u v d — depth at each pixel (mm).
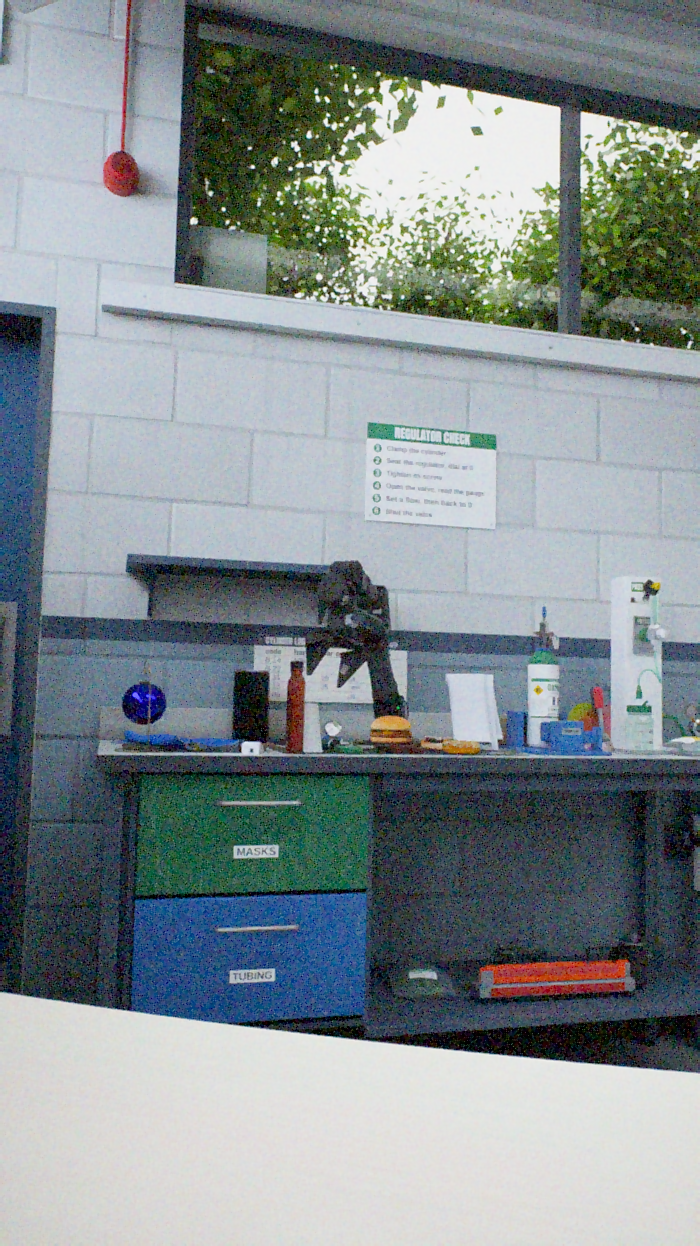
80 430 2599
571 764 2259
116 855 2012
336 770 2113
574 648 2928
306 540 2738
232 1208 484
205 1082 638
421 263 11683
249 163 6140
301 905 2093
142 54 2722
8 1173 513
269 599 2696
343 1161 535
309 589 2729
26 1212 475
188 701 2617
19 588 2672
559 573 2935
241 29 2909
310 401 2773
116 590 2591
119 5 2716
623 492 3014
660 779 2359
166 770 2019
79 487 2587
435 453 2852
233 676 2654
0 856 2606
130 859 2028
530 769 2232
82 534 2579
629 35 3149
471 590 2855
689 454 3086
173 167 2721
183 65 2855
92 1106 597
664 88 3212
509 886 2815
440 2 2922
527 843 2840
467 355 2911
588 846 2891
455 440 2872
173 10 2755
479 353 2892
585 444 2992
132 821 2035
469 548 2864
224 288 2937
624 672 2668
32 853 2485
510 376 2944
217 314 2669
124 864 2288
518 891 2823
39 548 2543
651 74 3160
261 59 5217
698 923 2816
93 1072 650
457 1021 2216
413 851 2748
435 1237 462
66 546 2566
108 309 2625
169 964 2013
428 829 2765
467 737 2460
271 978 2064
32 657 2517
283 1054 691
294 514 2735
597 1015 2306
